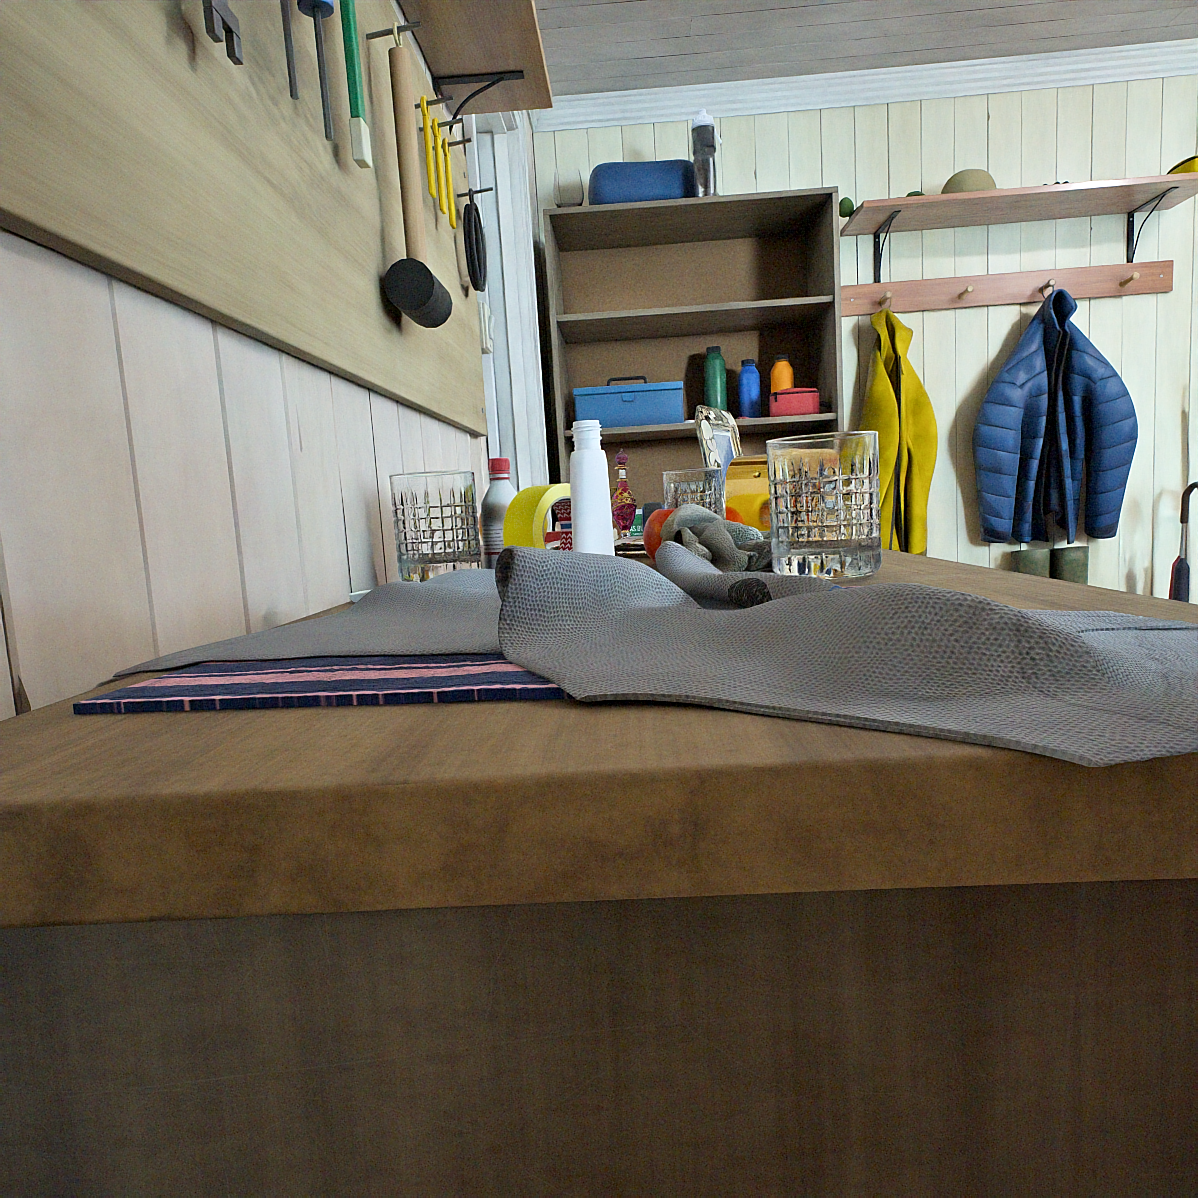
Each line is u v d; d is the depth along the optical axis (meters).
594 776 0.219
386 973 0.243
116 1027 0.247
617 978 0.241
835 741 0.233
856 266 2.913
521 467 2.470
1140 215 2.866
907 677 0.274
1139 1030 0.237
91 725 0.310
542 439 2.495
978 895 0.234
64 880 0.227
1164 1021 0.237
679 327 2.786
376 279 0.878
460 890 0.223
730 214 2.636
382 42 0.960
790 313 2.680
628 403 2.681
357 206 0.829
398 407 1.002
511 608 0.369
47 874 0.227
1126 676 0.269
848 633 0.297
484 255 1.409
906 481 2.910
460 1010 0.243
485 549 0.883
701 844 0.220
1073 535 2.861
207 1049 0.247
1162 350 2.912
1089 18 2.585
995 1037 0.239
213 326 0.566
